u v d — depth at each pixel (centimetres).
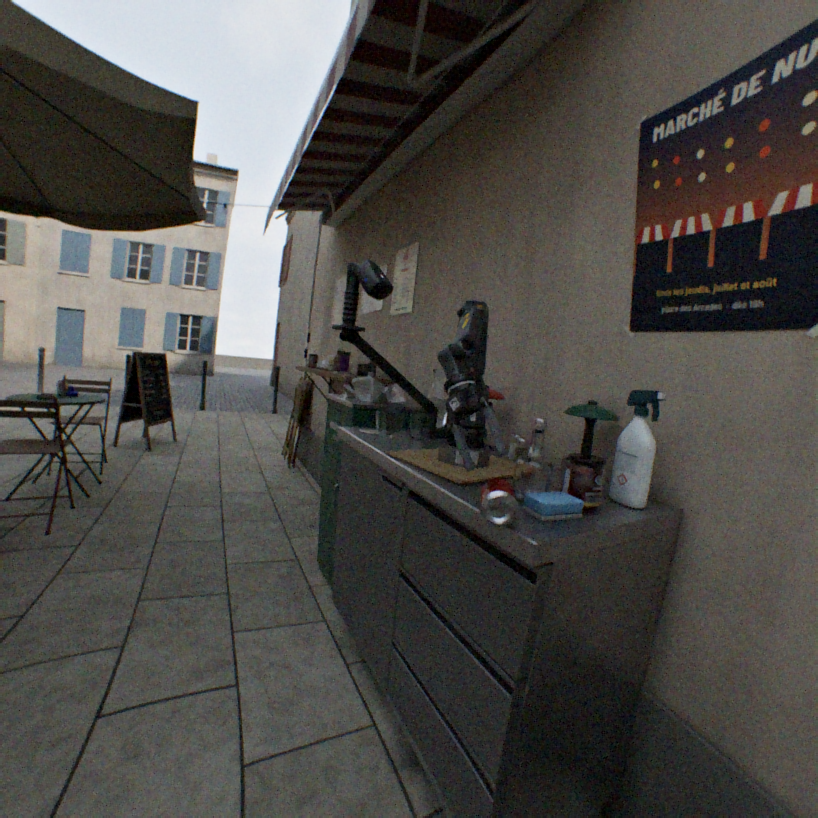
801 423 66.0
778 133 71.1
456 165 186.2
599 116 110.1
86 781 91.7
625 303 103.0
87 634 135.9
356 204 315.6
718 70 81.1
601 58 109.4
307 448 417.4
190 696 116.7
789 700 65.5
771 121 72.2
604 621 75.2
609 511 81.0
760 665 68.9
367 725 115.4
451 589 86.3
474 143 172.6
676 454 87.9
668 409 90.6
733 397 76.8
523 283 141.2
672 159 89.6
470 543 81.6
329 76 147.1
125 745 99.6
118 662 125.8
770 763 67.6
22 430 410.8
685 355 87.2
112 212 246.0
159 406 428.8
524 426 137.4
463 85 159.3
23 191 234.8
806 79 68.5
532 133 137.5
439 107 177.9
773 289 70.6
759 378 72.5
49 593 155.3
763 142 73.0
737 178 76.7
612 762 85.7
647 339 96.7
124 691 115.2
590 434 100.8
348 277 87.8
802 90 68.8
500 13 132.1
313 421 405.8
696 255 84.7
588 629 72.9
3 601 148.3
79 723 104.4
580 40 116.9
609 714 82.1
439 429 111.2
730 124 78.3
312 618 169.9
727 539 75.6
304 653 145.9
